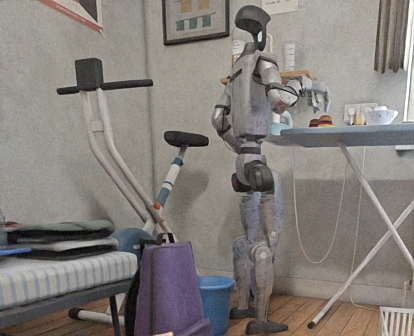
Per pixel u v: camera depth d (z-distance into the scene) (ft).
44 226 3.420
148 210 5.940
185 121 7.660
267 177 4.815
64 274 3.358
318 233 7.148
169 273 3.509
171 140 6.389
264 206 4.922
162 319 3.430
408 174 6.368
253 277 5.170
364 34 6.166
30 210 5.737
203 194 7.863
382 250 6.786
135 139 7.616
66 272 3.379
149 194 8.172
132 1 7.169
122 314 6.079
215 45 7.104
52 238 3.461
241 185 5.487
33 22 5.485
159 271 3.404
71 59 6.111
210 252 8.098
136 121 7.590
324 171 6.864
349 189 6.771
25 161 5.588
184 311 3.722
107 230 4.051
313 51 6.502
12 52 5.260
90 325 5.526
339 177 6.790
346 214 6.883
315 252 7.248
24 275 3.033
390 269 6.806
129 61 7.255
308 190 7.044
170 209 8.236
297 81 4.612
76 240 3.735
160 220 6.101
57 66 5.900
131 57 7.291
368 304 7.056
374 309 6.662
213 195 7.784
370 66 6.232
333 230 7.032
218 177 7.657
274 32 6.669
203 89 7.375
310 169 6.948
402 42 5.775
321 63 6.496
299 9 6.442
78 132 6.373
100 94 4.777
